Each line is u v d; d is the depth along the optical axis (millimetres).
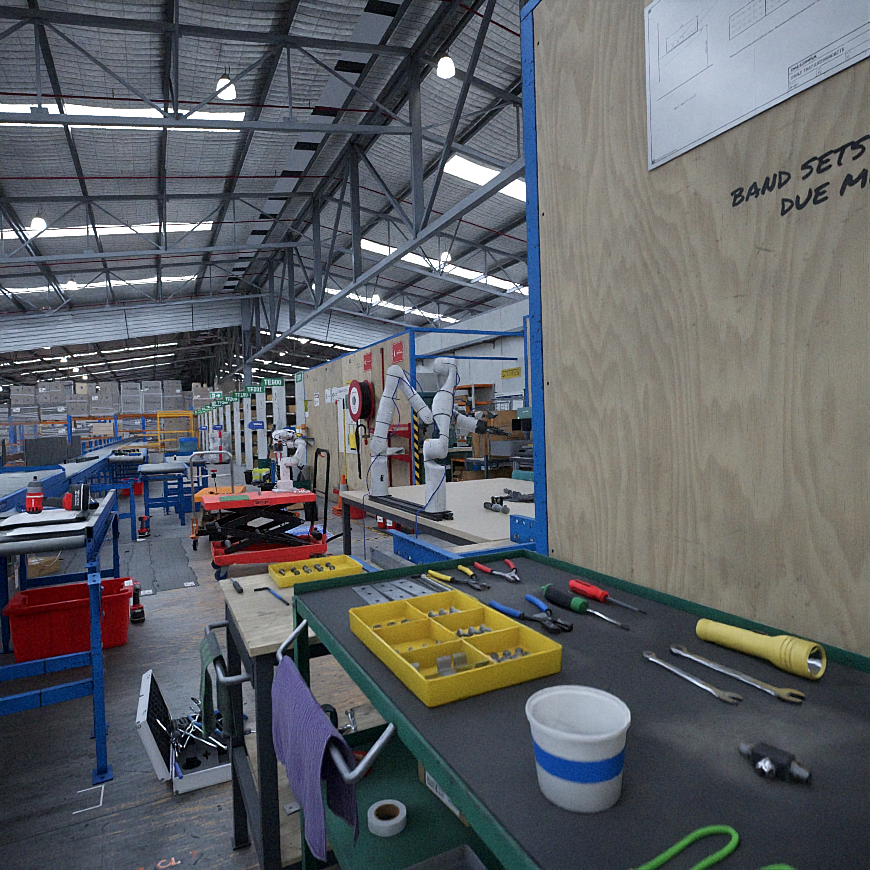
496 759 564
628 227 1119
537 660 730
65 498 2809
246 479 12226
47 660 2190
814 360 816
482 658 742
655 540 1088
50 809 1830
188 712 2429
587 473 1251
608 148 1159
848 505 783
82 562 5291
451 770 553
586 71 1207
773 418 873
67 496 2811
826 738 582
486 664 723
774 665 753
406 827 959
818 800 490
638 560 1128
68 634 3092
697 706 654
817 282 809
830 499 804
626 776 531
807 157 814
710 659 777
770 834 452
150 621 3608
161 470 6804
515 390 9757
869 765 536
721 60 925
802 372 832
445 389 2687
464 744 592
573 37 1239
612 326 1167
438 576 1216
